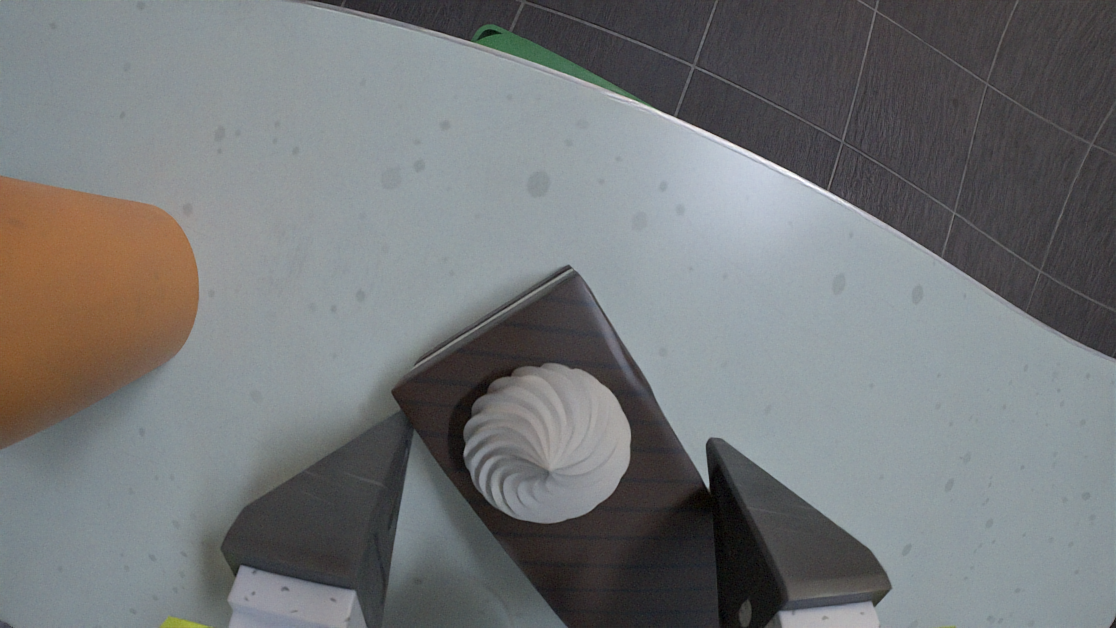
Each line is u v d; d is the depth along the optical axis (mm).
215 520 178
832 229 170
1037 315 962
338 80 159
